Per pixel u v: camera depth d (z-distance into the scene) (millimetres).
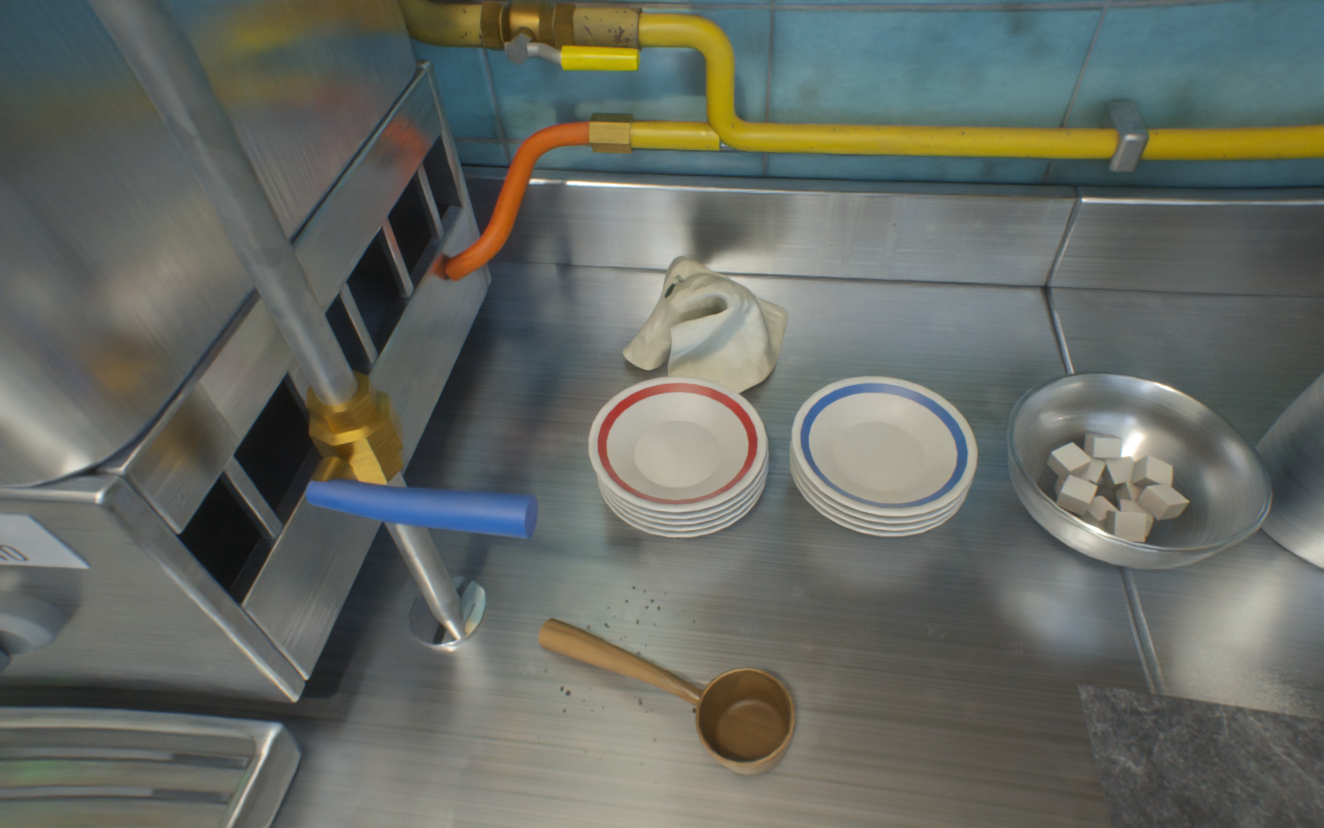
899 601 456
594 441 485
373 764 407
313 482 319
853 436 507
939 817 381
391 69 446
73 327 260
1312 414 440
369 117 426
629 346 589
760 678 406
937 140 531
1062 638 438
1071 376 492
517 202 541
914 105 560
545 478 525
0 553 307
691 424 512
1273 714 408
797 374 580
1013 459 452
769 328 605
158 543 300
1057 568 466
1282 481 458
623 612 457
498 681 433
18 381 251
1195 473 479
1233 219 572
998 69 536
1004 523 488
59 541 297
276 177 353
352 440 328
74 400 265
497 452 541
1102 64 527
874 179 605
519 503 305
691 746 406
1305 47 511
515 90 591
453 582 471
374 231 438
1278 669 425
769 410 557
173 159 295
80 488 278
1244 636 436
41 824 396
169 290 297
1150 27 509
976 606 452
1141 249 597
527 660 441
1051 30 515
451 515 307
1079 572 464
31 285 246
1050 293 628
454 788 398
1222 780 389
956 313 617
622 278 663
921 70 543
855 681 426
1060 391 496
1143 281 617
